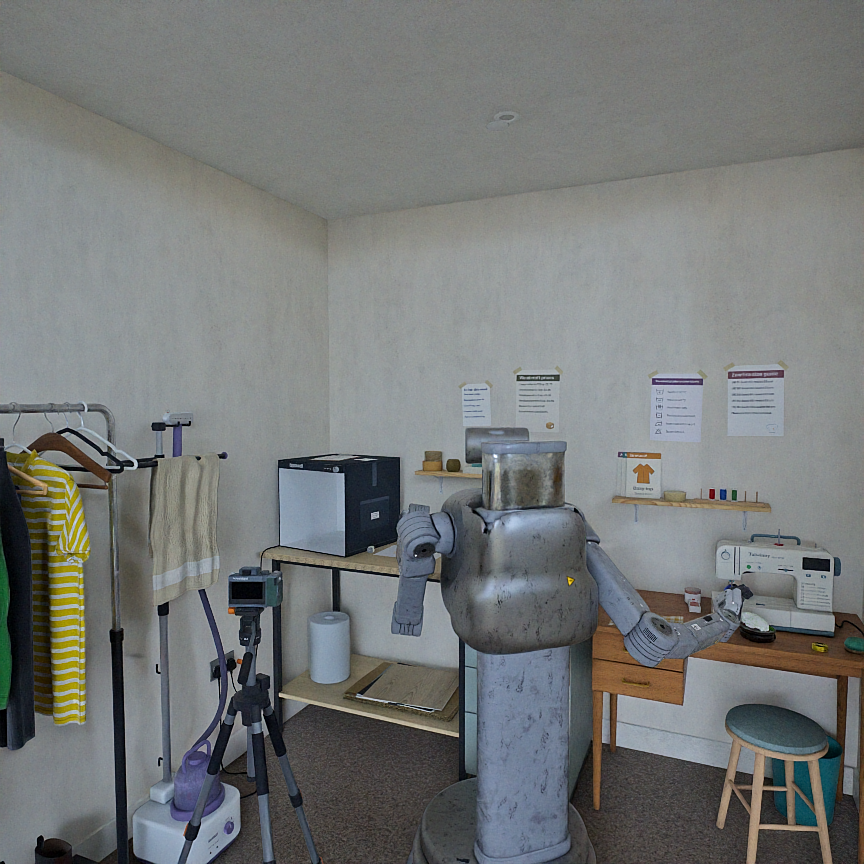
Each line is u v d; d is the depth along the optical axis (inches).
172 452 99.48
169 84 78.29
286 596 126.86
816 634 91.30
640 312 112.63
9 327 76.21
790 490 104.52
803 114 87.01
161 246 96.76
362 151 99.64
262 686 65.41
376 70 75.08
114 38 68.29
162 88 79.29
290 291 126.18
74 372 84.04
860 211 98.84
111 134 88.46
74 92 80.27
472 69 74.90
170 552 84.71
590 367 116.59
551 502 71.81
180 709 101.98
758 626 89.72
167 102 83.04
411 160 103.45
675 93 80.93
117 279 89.79
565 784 73.91
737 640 89.88
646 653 68.42
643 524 114.15
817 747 83.14
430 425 130.11
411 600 82.69
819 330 101.80
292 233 126.42
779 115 87.30
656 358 111.92
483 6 62.87
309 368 132.56
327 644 123.16
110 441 77.14
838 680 100.37
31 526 65.29
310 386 133.01
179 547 85.75
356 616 139.47
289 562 117.66
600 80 77.57
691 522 110.88
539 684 71.56
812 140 95.81
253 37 68.16
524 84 78.51
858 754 101.75
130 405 92.18
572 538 70.01
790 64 73.96
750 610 94.31
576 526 70.46
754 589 107.38
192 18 64.74
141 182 93.20
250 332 115.59
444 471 125.58
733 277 106.41
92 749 87.55
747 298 105.72
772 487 105.56
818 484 102.88
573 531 70.15
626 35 67.96
